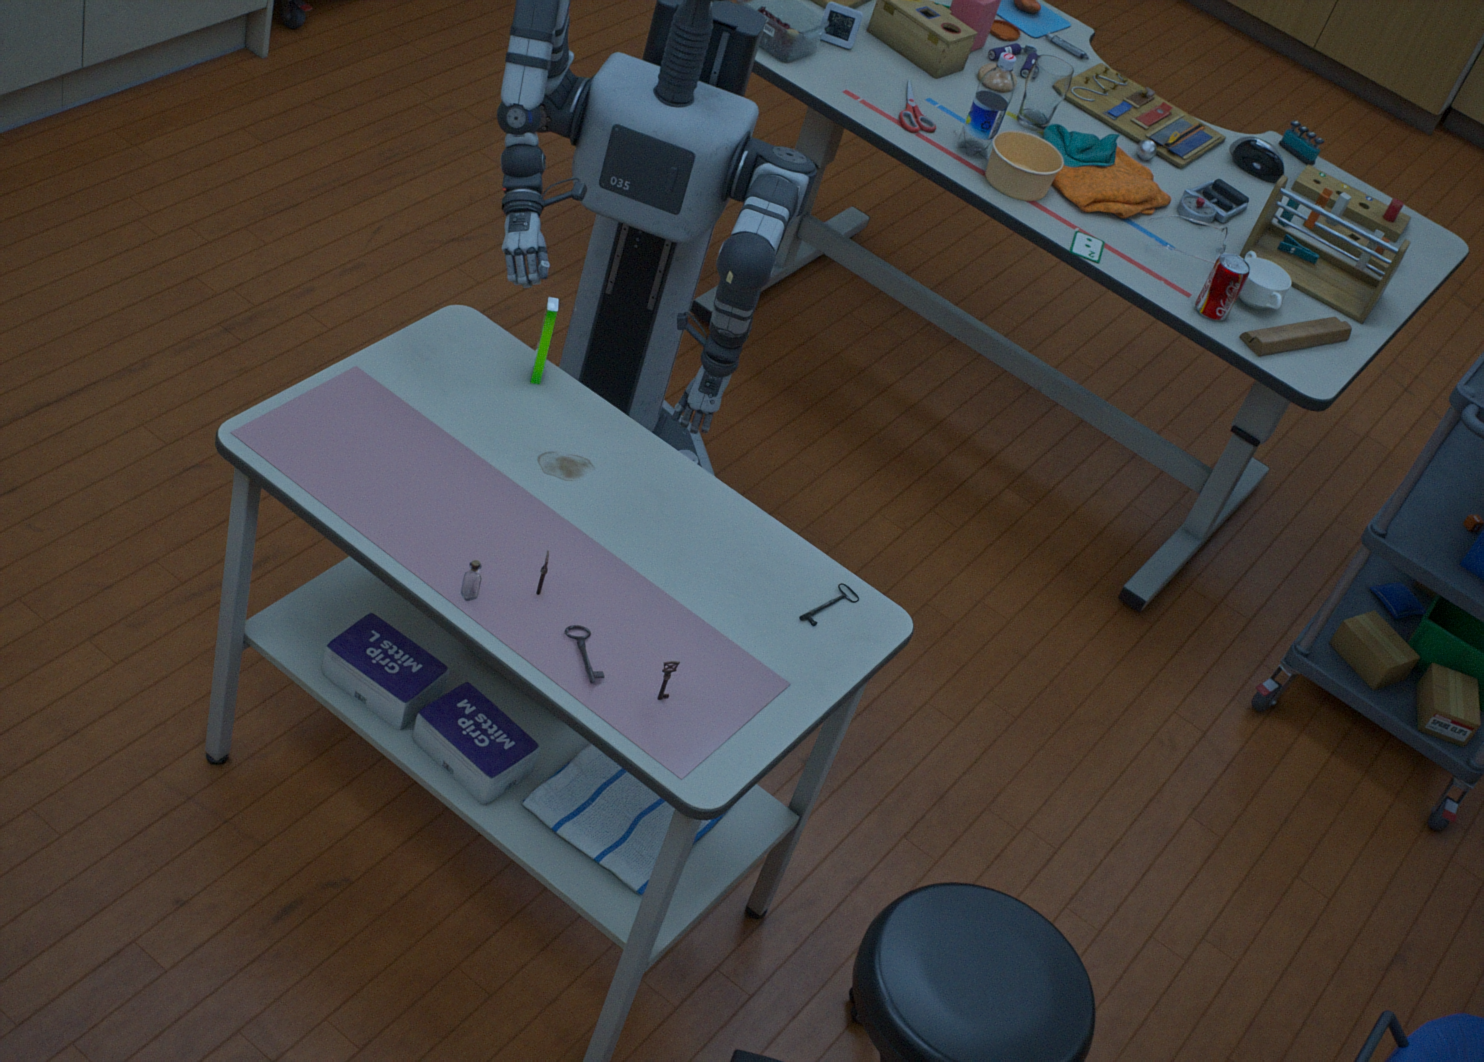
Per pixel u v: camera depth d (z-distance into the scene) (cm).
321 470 280.5
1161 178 407.4
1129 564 430.8
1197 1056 336.0
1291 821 384.2
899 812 360.1
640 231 349.1
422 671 306.9
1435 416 508.6
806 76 401.1
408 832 329.0
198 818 320.4
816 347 461.2
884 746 371.5
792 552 293.3
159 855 313.3
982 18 421.8
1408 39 618.1
